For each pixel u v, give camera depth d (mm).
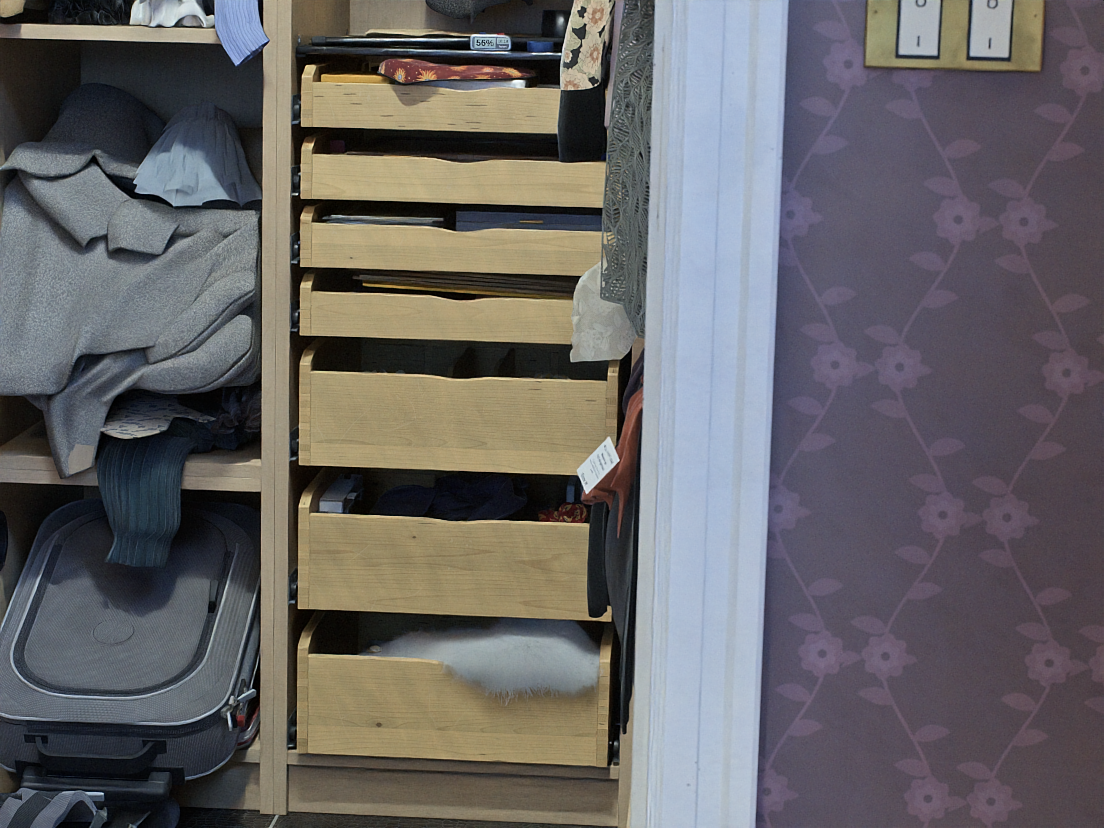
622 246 2670
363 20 3878
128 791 3362
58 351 3407
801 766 2269
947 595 2233
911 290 2189
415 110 3357
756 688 2232
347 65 3664
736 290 2182
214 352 3370
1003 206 2171
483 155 3404
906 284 2188
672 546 2220
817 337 2201
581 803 3538
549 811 3543
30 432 3667
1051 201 2168
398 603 3475
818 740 2263
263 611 3505
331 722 3511
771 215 2158
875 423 2211
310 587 3479
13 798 3303
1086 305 2181
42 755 3350
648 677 2265
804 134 2172
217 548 3625
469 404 3420
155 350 3391
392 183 3376
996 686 2244
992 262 2180
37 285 3444
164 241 3439
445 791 3548
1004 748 2253
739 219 2171
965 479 2214
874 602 2238
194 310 3391
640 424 2576
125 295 3405
